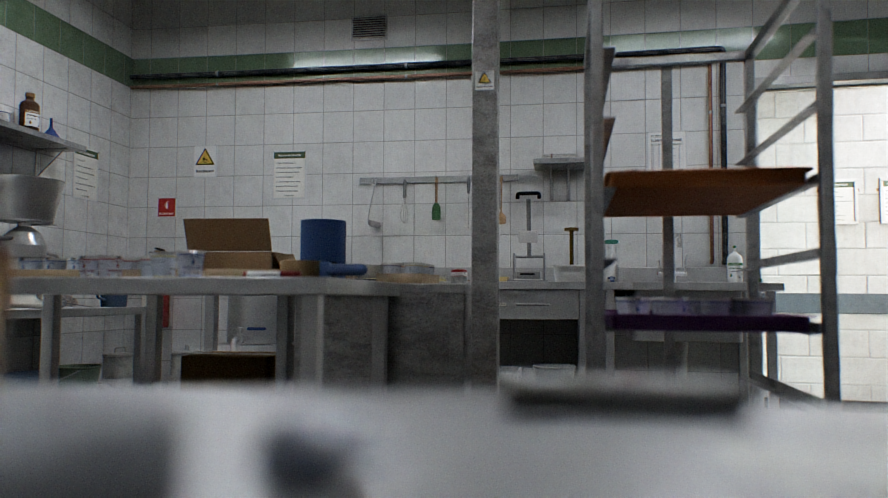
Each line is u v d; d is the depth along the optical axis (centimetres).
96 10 454.4
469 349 236.1
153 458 17.5
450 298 225.7
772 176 149.6
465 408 37.0
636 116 434.1
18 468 13.3
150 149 485.5
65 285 167.8
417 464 24.6
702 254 423.0
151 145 485.5
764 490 21.8
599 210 152.8
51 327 237.6
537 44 446.5
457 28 455.7
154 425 17.6
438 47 456.8
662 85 212.5
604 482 22.4
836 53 417.8
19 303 342.6
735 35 427.5
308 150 467.1
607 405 34.7
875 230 543.1
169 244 479.1
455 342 224.5
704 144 426.6
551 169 424.5
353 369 229.4
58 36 420.6
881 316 538.9
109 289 165.9
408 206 453.9
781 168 148.3
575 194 437.2
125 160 481.3
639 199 171.5
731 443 28.2
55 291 168.1
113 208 468.4
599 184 153.1
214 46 482.4
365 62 464.2
